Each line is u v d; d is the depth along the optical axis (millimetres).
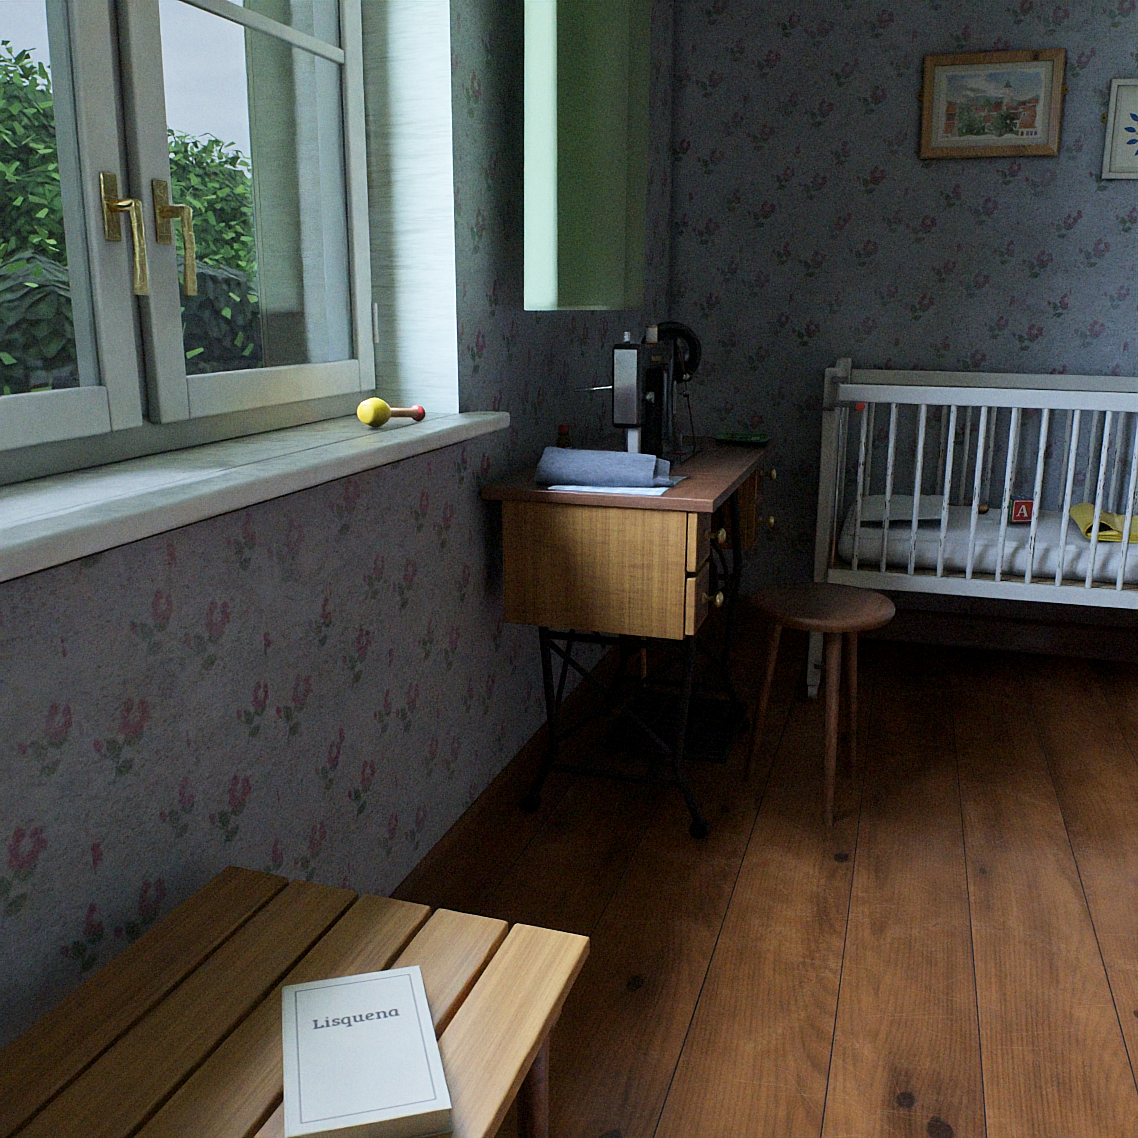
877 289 3222
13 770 962
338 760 1560
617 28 1837
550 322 2322
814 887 1980
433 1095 841
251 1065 910
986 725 2745
